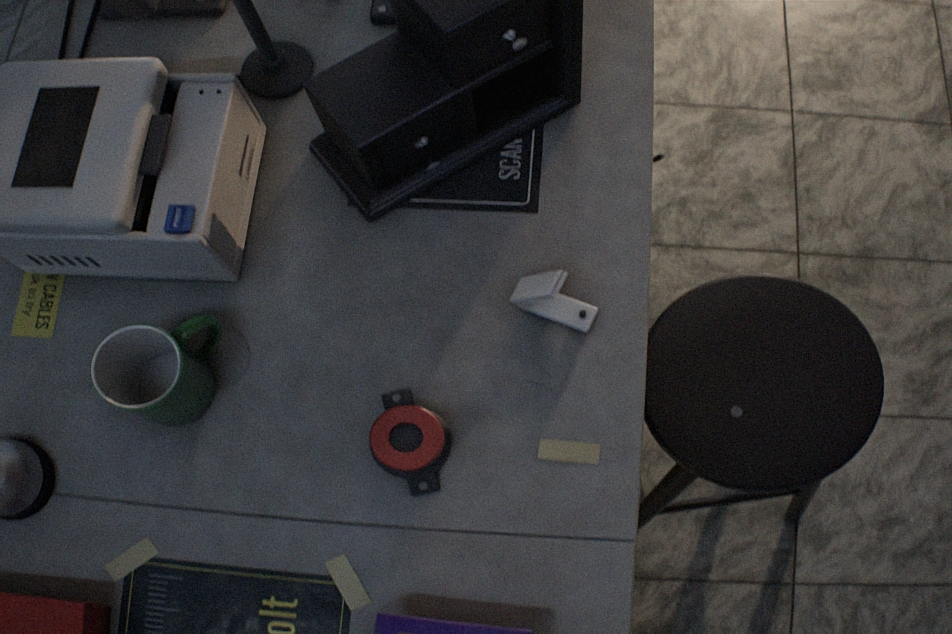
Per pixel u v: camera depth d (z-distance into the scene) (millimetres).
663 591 1678
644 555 1700
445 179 925
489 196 920
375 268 906
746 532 1699
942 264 1823
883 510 1693
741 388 1158
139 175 800
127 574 835
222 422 872
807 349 1166
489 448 851
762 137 1924
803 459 1125
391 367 877
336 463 855
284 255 916
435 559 825
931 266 1823
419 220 918
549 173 924
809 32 1993
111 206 772
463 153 915
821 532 1690
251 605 821
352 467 853
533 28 808
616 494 832
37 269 906
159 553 839
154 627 819
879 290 1816
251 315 900
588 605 806
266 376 882
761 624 1649
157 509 851
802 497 1496
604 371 865
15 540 849
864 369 1152
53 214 774
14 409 887
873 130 1916
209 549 838
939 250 1832
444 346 880
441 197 923
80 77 813
